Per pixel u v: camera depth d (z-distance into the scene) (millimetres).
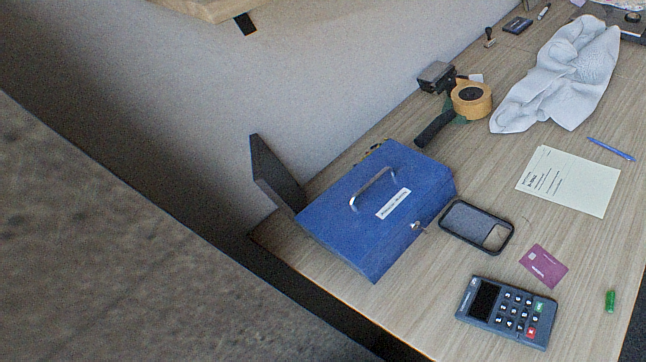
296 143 744
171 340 453
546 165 824
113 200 353
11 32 359
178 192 569
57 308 335
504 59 1144
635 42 1205
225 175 631
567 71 963
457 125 923
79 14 403
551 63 1008
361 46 813
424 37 1001
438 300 609
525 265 653
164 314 435
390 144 750
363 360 921
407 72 987
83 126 439
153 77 491
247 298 542
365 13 792
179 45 506
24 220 296
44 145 295
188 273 447
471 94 922
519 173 809
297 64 687
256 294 555
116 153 479
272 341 616
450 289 623
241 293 529
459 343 562
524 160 837
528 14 1371
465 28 1170
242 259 715
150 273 406
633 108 971
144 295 407
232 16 365
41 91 395
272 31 622
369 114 910
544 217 727
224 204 646
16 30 362
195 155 575
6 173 278
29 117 281
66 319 345
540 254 668
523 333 553
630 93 1018
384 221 617
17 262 300
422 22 972
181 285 444
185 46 513
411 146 870
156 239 401
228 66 577
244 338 559
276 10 616
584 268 650
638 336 1387
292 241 687
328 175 805
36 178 296
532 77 967
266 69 636
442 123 876
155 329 430
